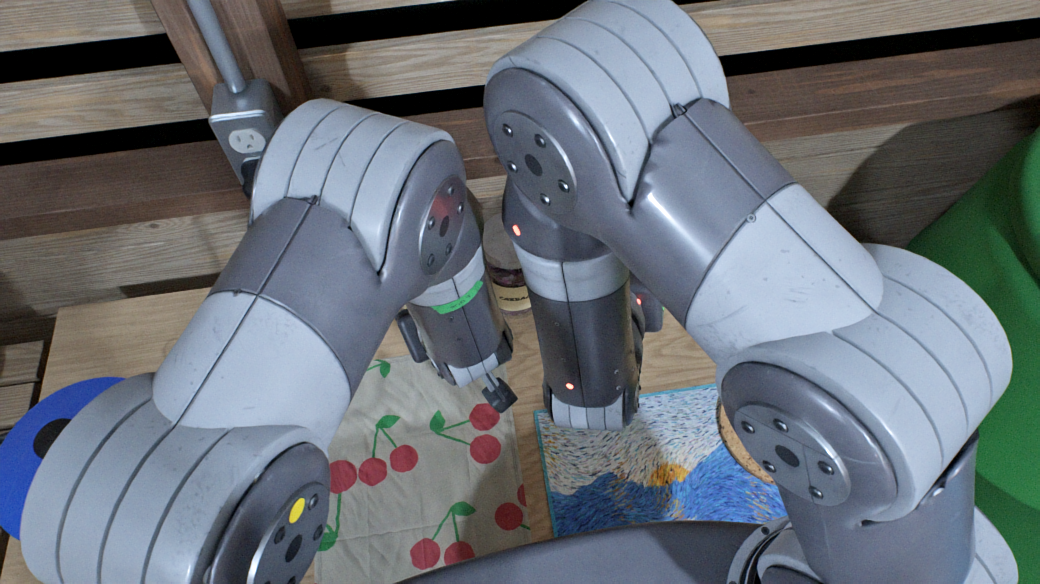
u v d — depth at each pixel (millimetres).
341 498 850
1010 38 2505
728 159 302
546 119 302
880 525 318
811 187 1182
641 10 313
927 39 2510
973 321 293
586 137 296
